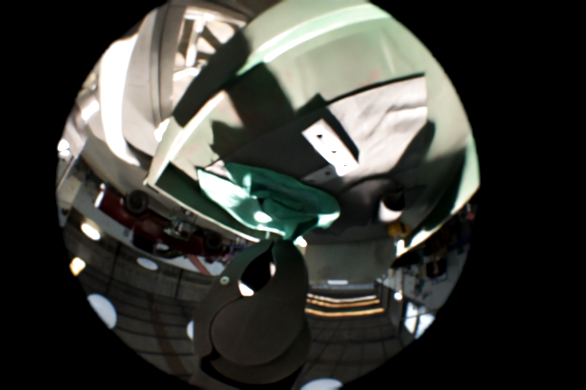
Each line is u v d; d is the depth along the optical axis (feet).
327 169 0.386
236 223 0.857
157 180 0.511
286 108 0.274
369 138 0.273
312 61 0.173
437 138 0.166
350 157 0.326
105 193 6.531
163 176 0.540
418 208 0.458
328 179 0.423
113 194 7.325
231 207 0.748
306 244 1.401
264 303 0.194
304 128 0.305
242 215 0.768
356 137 0.285
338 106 0.235
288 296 0.203
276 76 0.214
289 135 0.330
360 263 0.953
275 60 0.185
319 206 0.491
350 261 1.027
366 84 0.174
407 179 0.332
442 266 3.846
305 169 0.426
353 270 0.957
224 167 0.456
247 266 0.304
